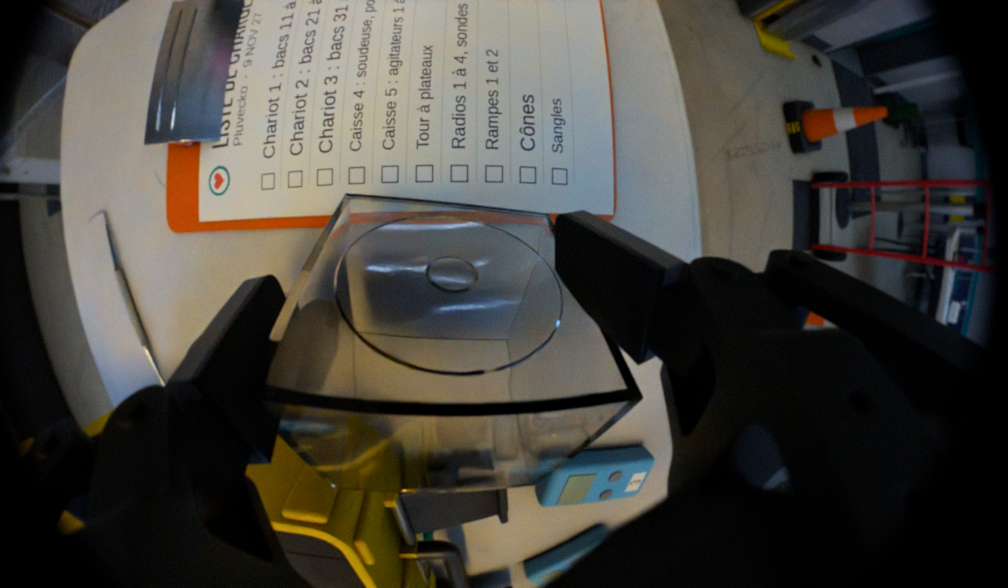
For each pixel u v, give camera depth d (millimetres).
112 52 116
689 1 921
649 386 208
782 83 1033
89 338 139
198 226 150
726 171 1021
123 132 131
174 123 124
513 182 173
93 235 134
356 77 154
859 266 1317
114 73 120
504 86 166
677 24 926
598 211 182
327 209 161
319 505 96
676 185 192
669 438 221
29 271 588
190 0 110
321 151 157
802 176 1105
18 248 529
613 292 59
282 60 145
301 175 157
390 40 154
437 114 163
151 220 145
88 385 728
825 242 1193
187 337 158
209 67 130
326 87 152
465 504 166
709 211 1027
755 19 958
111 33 112
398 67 157
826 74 1091
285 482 110
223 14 126
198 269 156
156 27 124
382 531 130
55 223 625
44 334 638
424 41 157
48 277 633
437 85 161
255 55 142
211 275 158
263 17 138
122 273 142
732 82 987
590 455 198
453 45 159
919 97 1098
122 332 147
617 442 212
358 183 162
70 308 683
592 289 67
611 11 172
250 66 142
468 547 209
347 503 110
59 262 650
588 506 219
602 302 63
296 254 165
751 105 1012
